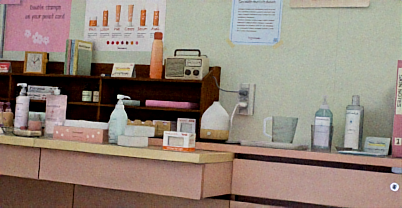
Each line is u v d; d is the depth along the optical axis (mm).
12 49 3197
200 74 2635
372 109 2459
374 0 2473
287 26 2613
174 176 2146
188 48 2795
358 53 2490
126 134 2268
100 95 2795
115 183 2240
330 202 2148
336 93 2519
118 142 2257
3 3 3217
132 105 2764
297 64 2589
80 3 3040
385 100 2441
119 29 2943
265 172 2247
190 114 2756
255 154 2251
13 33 3199
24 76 3080
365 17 2484
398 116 2175
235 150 2280
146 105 2711
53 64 3066
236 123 2688
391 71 2436
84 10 3029
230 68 2709
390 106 2432
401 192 2055
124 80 2822
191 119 2647
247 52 2680
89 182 2285
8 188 2715
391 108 2430
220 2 2741
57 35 3087
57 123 2544
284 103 2605
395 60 2431
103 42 2976
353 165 2166
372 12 2474
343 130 2502
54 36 3094
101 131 2378
